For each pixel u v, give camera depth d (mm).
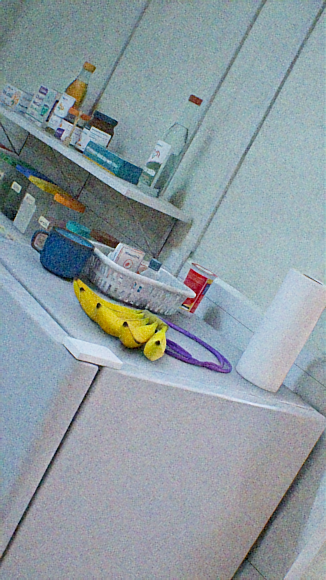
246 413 1386
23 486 1179
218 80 2103
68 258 1523
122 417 1227
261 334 1513
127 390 1208
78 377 1145
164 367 1316
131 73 2438
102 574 1372
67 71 2732
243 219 1923
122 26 2551
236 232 1929
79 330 1273
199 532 1469
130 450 1269
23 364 1210
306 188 1801
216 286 1914
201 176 2074
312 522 1546
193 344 1577
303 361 1669
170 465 1338
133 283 1716
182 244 2060
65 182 2524
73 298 1448
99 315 1294
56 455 1193
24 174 2379
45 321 1234
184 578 1512
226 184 1979
